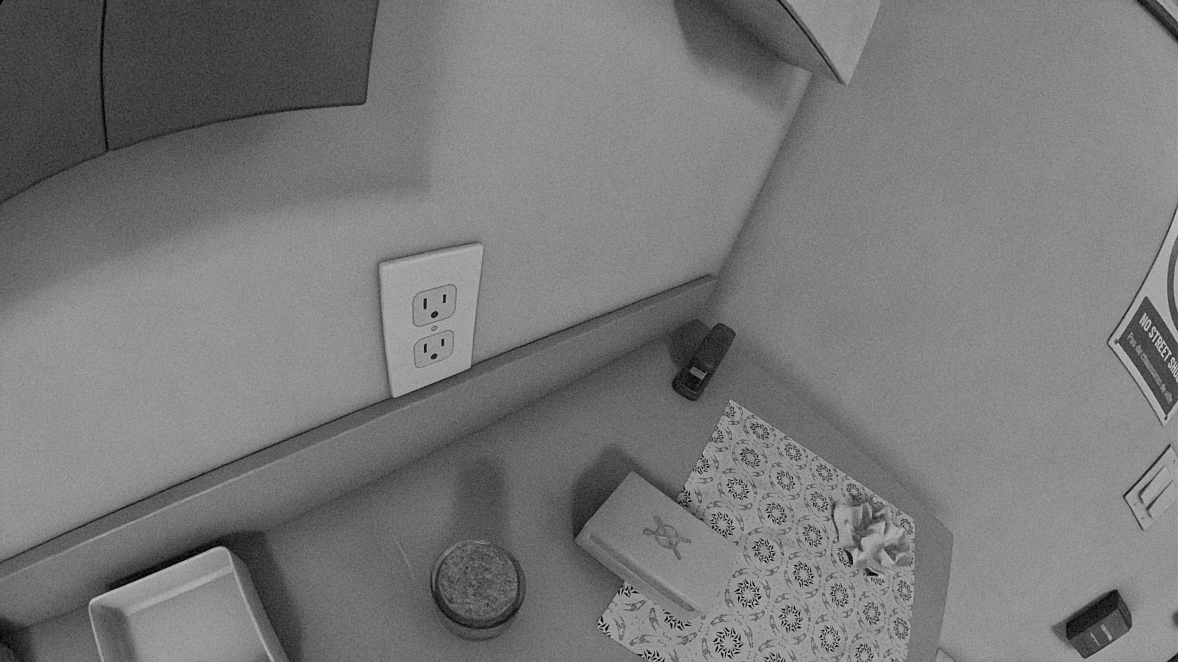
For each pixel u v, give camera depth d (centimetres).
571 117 23.0
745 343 63.2
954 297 38.0
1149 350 15.4
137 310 10.1
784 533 35.4
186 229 10.8
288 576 20.2
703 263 54.9
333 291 18.8
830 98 41.5
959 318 38.1
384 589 22.6
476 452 34.4
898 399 46.9
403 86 14.7
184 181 9.7
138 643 9.0
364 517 26.2
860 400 51.3
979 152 30.1
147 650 9.2
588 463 36.9
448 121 17.7
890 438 48.9
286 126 12.0
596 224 32.1
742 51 29.4
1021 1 16.4
